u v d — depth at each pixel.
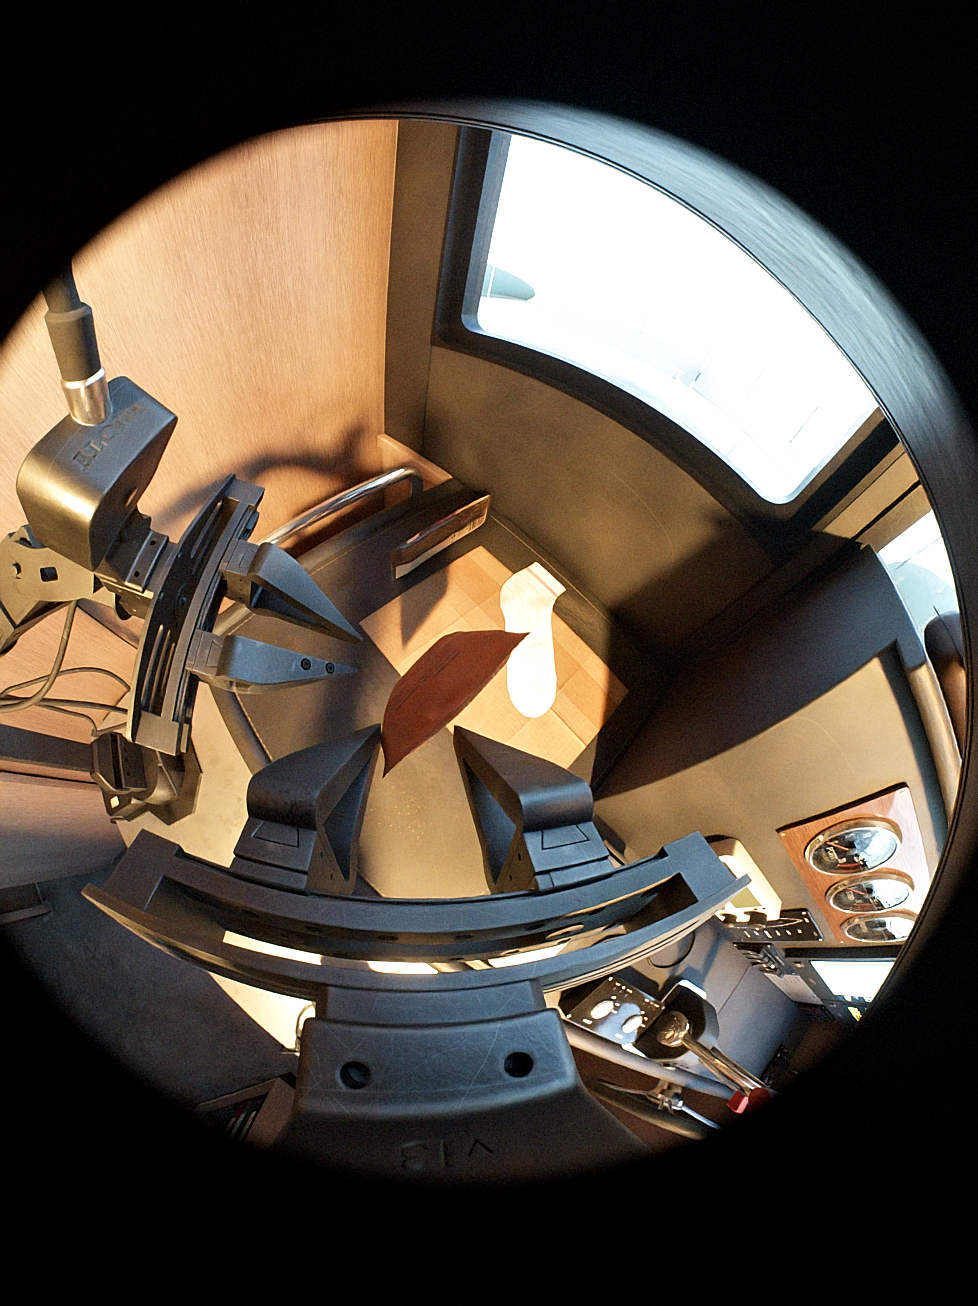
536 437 0.349
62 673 0.148
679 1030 0.110
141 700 0.083
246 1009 0.180
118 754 0.250
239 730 0.292
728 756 0.174
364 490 0.378
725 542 0.242
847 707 0.089
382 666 0.365
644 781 0.255
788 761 0.132
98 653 0.331
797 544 0.166
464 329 0.291
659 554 0.325
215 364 0.214
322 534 0.707
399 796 0.306
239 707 0.311
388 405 0.506
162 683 0.106
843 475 0.099
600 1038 0.148
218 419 0.293
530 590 0.432
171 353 0.150
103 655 0.346
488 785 0.090
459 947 0.051
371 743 0.117
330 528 0.712
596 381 0.246
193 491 0.353
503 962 0.192
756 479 0.987
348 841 0.083
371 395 0.473
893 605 0.062
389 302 0.291
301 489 0.554
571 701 0.374
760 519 0.203
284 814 0.057
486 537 0.472
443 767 0.326
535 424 0.335
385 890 0.255
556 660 0.395
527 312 2.222
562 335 1.139
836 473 0.104
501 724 0.351
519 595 0.426
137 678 0.075
